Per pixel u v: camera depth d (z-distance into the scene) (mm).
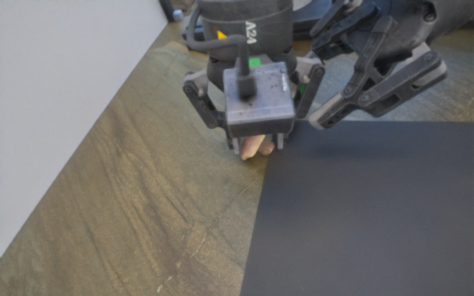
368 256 226
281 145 297
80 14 425
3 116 334
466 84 306
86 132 455
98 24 459
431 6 180
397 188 254
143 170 365
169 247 285
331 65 389
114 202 345
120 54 513
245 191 301
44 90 381
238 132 165
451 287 197
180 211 309
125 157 391
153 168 362
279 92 157
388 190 255
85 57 441
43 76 378
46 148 391
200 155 353
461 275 200
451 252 211
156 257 282
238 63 181
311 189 278
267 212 276
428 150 268
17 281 312
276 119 152
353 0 248
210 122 269
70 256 313
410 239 225
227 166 330
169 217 308
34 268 317
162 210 317
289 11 186
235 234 274
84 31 435
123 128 436
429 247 217
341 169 282
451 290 196
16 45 341
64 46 404
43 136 385
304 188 281
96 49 460
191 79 241
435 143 270
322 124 236
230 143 298
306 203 270
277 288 231
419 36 183
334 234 245
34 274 311
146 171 362
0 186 337
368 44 206
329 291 219
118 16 500
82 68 437
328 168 287
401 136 286
